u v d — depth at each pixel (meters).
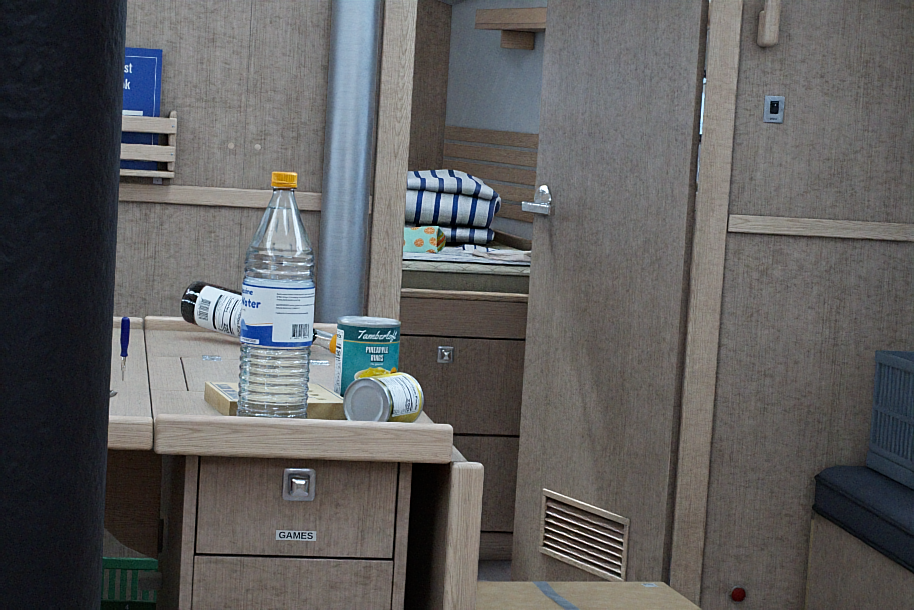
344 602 2.723
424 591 2.848
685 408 4.319
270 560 2.703
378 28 4.076
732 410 4.348
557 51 4.735
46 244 0.303
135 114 4.068
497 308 5.345
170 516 3.137
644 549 4.432
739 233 4.311
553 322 4.744
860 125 4.325
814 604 4.352
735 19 4.250
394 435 2.648
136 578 4.139
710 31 4.247
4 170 0.298
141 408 2.793
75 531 0.312
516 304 5.351
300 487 2.676
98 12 0.305
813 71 4.298
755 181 4.304
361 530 2.716
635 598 3.729
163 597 3.293
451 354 5.321
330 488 2.704
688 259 4.323
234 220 4.157
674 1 4.347
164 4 4.094
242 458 2.684
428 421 2.829
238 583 2.700
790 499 4.386
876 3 4.303
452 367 5.344
